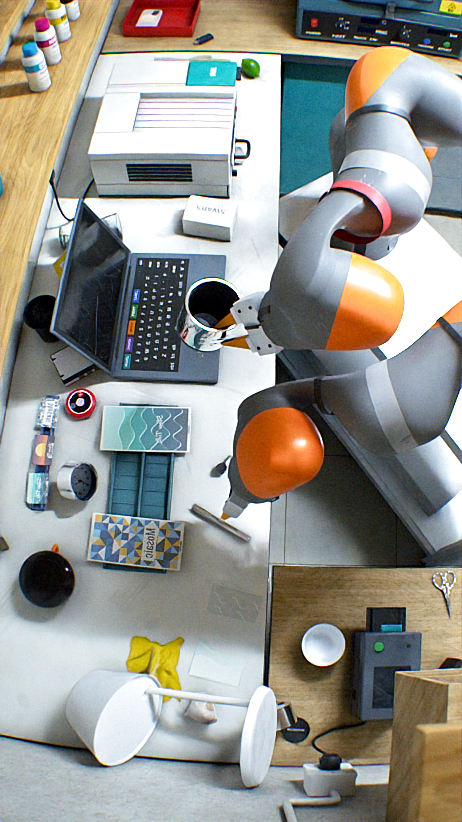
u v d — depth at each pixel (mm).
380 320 749
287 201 1641
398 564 2096
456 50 1733
